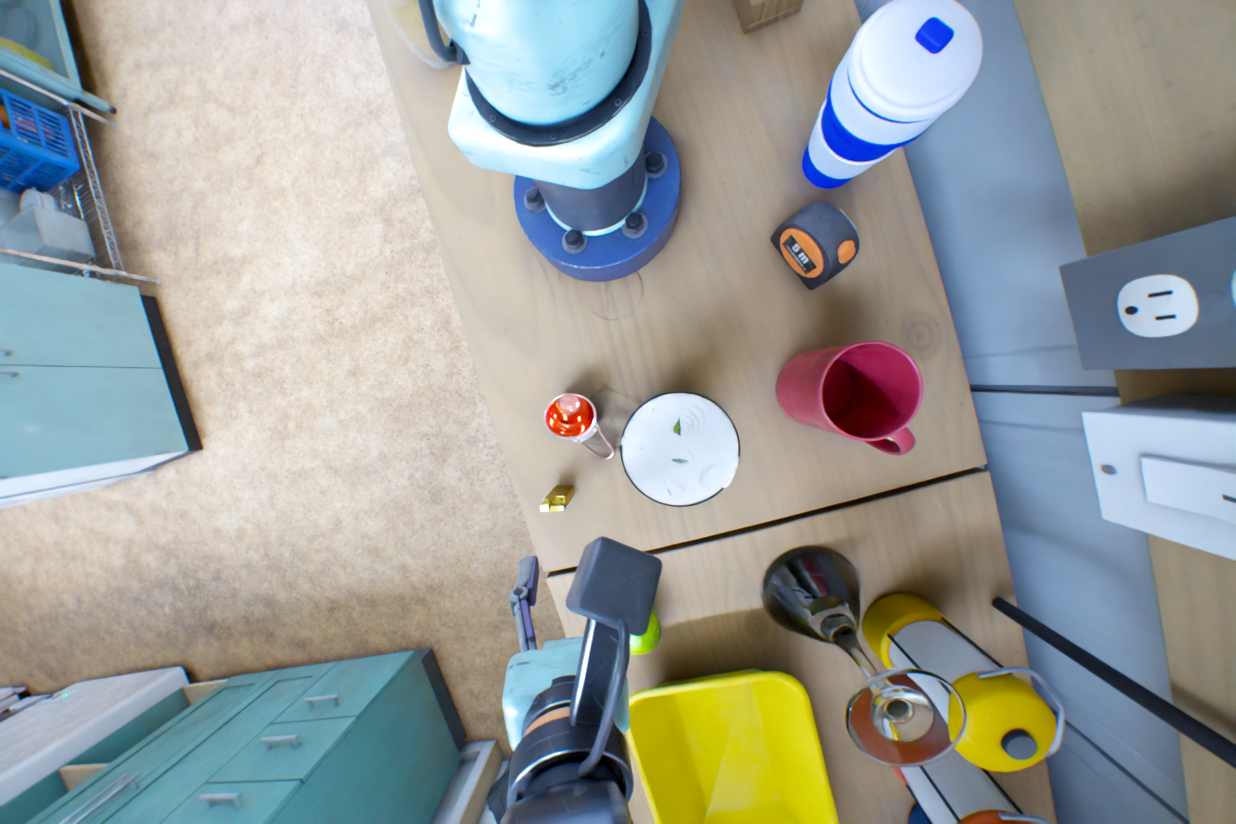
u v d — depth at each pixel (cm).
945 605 35.0
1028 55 24.5
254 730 113.9
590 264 32.7
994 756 23.3
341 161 134.6
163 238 152.0
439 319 134.1
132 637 180.7
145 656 180.5
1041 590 36.9
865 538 35.6
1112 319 17.4
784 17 32.1
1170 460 16.2
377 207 134.0
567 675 14.0
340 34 130.0
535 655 15.2
